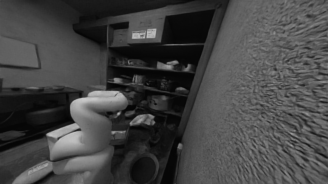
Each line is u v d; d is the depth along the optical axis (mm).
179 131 1073
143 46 1061
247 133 111
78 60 1664
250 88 132
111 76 1452
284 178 65
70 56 1546
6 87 1091
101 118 264
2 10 946
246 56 173
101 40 1786
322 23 71
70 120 1436
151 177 436
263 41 136
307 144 59
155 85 1193
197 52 1019
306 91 68
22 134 1004
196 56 1160
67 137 260
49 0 1193
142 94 1326
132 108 1748
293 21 97
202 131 312
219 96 252
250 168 93
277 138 77
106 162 301
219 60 393
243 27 234
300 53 80
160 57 1448
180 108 1335
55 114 1223
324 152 51
